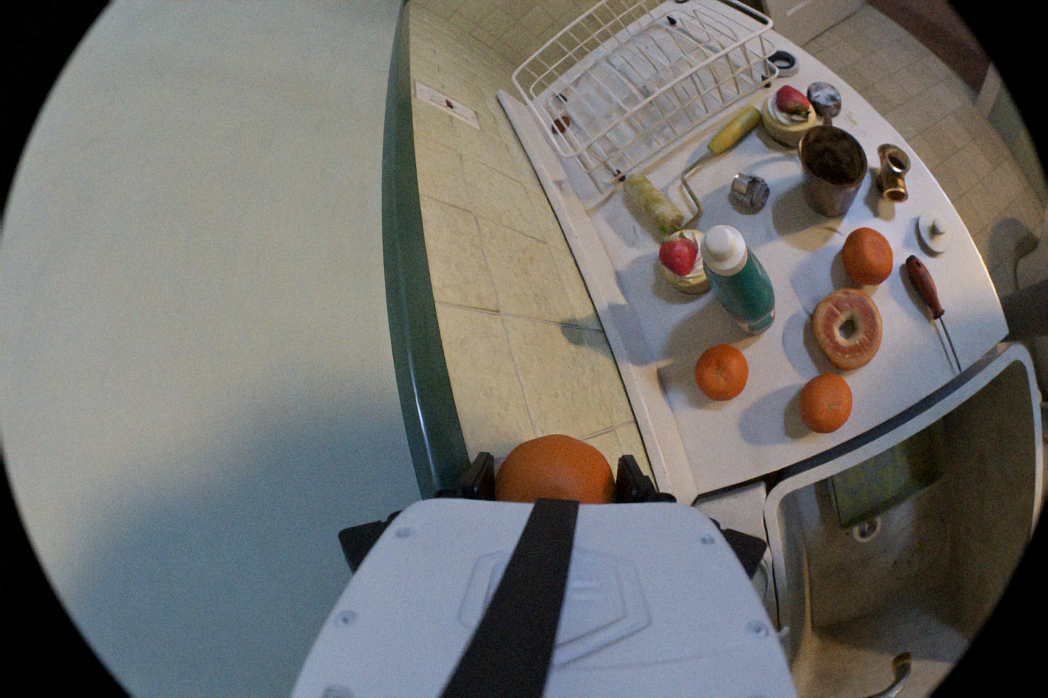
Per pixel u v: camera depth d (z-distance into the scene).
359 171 0.223
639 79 0.432
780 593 0.240
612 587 0.056
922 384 0.170
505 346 0.248
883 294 0.213
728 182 0.346
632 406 0.344
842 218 0.245
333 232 0.185
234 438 0.100
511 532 0.079
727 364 0.303
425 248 0.227
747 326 0.284
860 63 0.528
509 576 0.056
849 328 0.244
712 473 0.341
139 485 0.054
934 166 0.414
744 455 0.317
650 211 0.389
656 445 0.320
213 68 0.124
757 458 0.306
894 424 0.213
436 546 0.071
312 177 0.186
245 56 0.154
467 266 0.257
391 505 0.142
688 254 0.331
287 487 0.109
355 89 0.261
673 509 0.086
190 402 0.089
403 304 0.193
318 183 0.188
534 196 0.424
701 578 0.054
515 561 0.062
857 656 0.166
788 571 0.260
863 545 0.327
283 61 0.192
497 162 0.395
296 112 0.190
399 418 0.170
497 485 0.154
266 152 0.159
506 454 0.202
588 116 0.503
